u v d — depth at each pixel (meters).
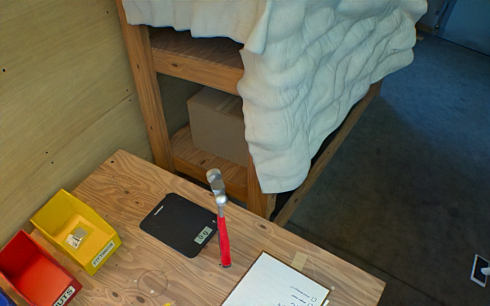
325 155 1.867
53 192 1.138
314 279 0.934
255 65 0.772
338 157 2.153
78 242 1.001
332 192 1.994
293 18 0.638
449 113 2.491
